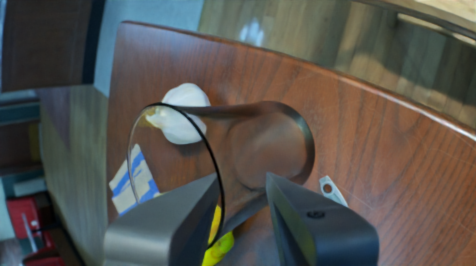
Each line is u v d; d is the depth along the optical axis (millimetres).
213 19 1225
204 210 109
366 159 168
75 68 2028
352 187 176
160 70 296
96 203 2657
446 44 628
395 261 158
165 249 68
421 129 141
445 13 94
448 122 129
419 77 711
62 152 3372
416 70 714
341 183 182
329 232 70
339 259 66
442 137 132
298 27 962
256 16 1072
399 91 764
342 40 862
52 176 4238
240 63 224
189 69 265
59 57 1877
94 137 2377
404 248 153
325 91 180
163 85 296
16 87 1676
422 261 144
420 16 116
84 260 3802
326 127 184
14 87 1662
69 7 1741
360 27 810
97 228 2824
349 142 174
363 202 172
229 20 1165
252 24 1092
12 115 3913
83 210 3093
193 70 261
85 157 2652
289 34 992
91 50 2072
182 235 80
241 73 225
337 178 183
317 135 189
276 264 229
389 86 784
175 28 277
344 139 176
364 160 169
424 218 143
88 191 2779
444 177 133
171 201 95
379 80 804
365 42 811
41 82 1846
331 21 874
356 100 167
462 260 123
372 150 164
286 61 197
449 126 128
